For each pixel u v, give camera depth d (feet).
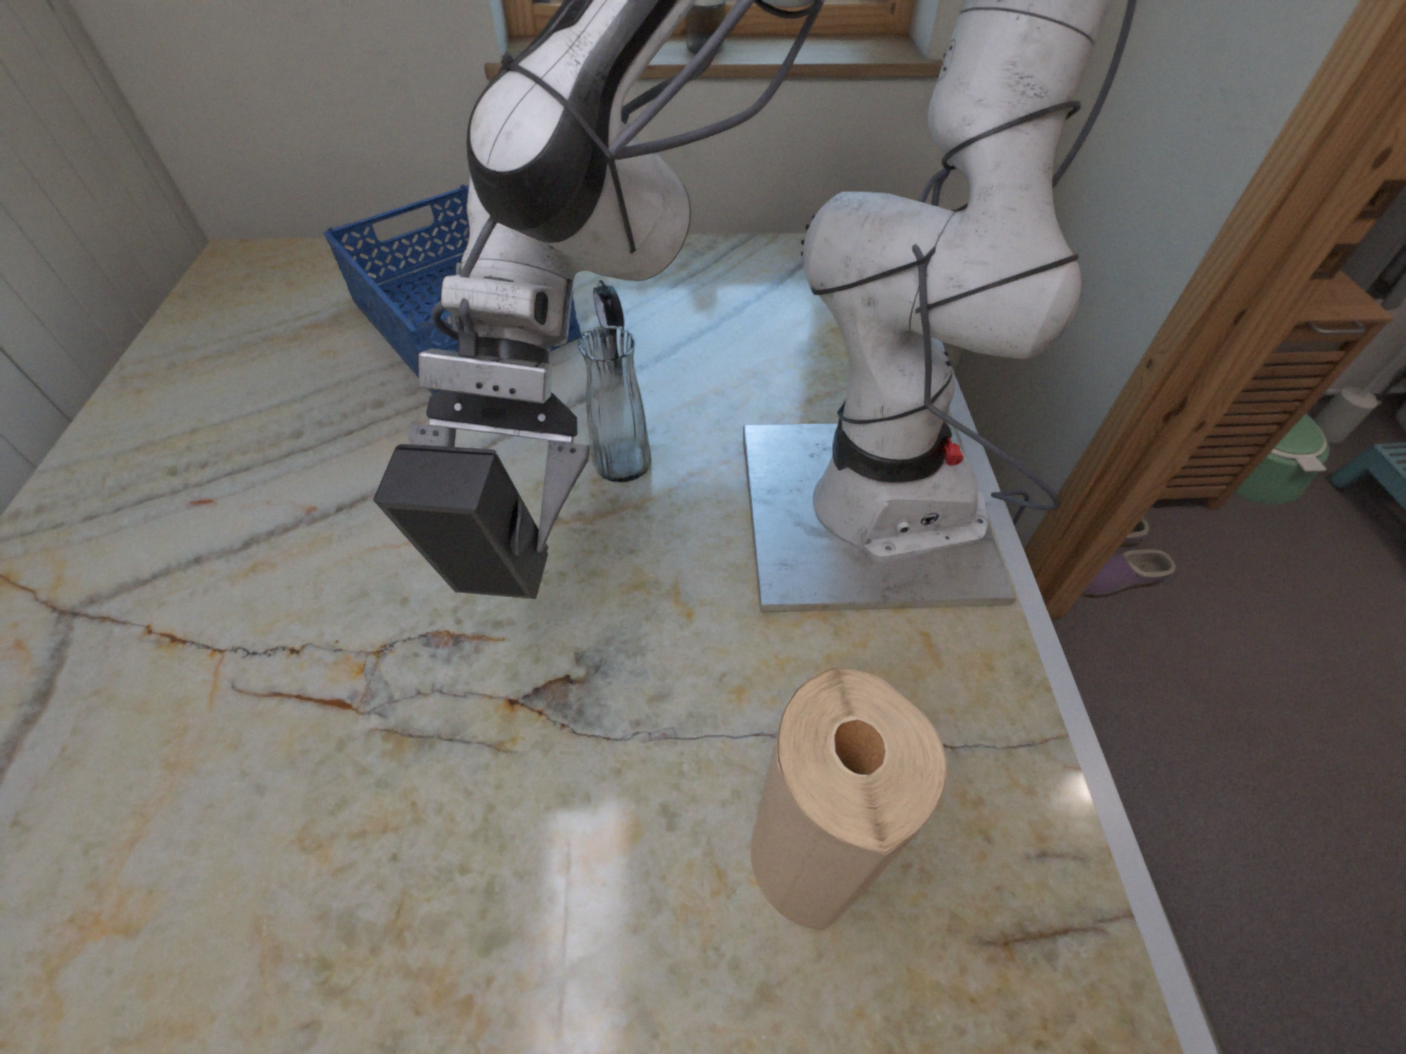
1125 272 3.922
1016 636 2.663
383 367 3.582
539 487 3.092
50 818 2.195
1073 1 1.669
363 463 3.165
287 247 4.274
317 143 4.457
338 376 3.534
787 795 1.436
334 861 2.135
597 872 2.129
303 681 2.501
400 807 2.237
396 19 3.968
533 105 1.324
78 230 3.795
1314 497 6.292
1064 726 2.442
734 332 3.809
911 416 2.358
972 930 2.047
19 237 3.439
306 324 3.797
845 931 2.041
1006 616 2.717
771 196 4.941
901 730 1.488
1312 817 4.543
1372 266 5.031
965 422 3.410
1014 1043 1.880
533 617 2.681
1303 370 4.951
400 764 2.323
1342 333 4.501
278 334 3.739
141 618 2.649
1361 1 2.470
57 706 2.426
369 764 2.321
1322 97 2.640
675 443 3.274
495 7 4.072
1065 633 5.377
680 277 4.131
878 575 2.765
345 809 2.230
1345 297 4.720
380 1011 1.902
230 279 4.053
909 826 1.371
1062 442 4.641
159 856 2.133
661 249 1.710
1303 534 6.023
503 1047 1.858
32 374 3.484
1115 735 4.874
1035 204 1.865
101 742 2.350
